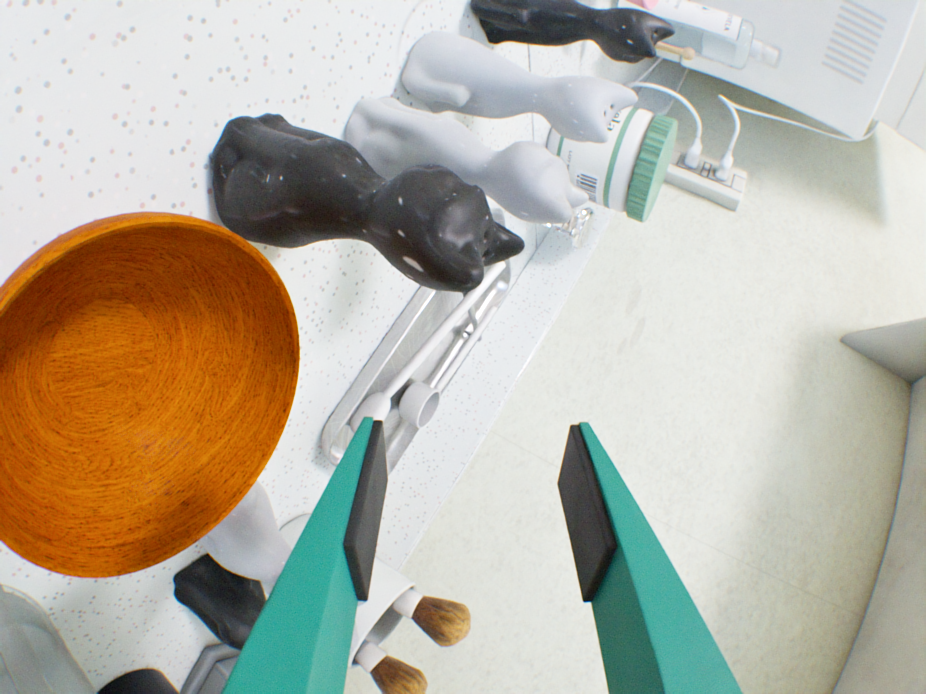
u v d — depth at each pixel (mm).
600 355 452
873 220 475
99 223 74
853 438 356
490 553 379
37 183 84
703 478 377
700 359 431
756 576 323
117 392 132
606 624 62
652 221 523
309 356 241
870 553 297
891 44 263
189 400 154
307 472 287
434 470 407
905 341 330
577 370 448
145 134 110
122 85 94
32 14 55
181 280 131
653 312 465
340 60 164
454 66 185
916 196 484
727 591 323
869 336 367
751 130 587
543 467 409
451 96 194
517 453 419
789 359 412
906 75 302
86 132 91
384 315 292
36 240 90
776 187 525
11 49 56
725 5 379
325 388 267
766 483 361
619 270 496
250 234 146
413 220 108
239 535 169
